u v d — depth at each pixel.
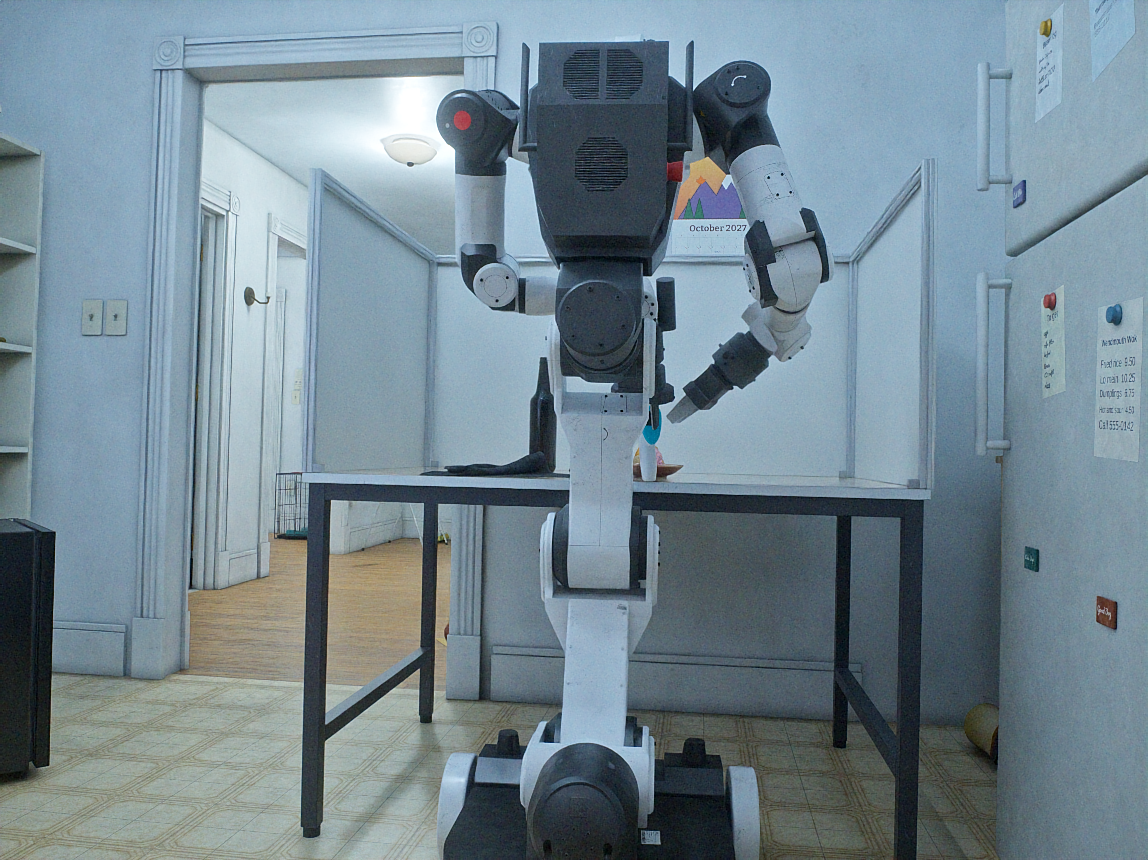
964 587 2.726
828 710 2.750
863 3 2.809
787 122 2.830
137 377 3.091
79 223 3.135
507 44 2.953
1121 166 1.256
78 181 3.140
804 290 1.474
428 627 2.638
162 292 3.071
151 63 3.116
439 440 2.695
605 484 1.541
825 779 2.244
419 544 7.476
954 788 2.194
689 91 1.459
